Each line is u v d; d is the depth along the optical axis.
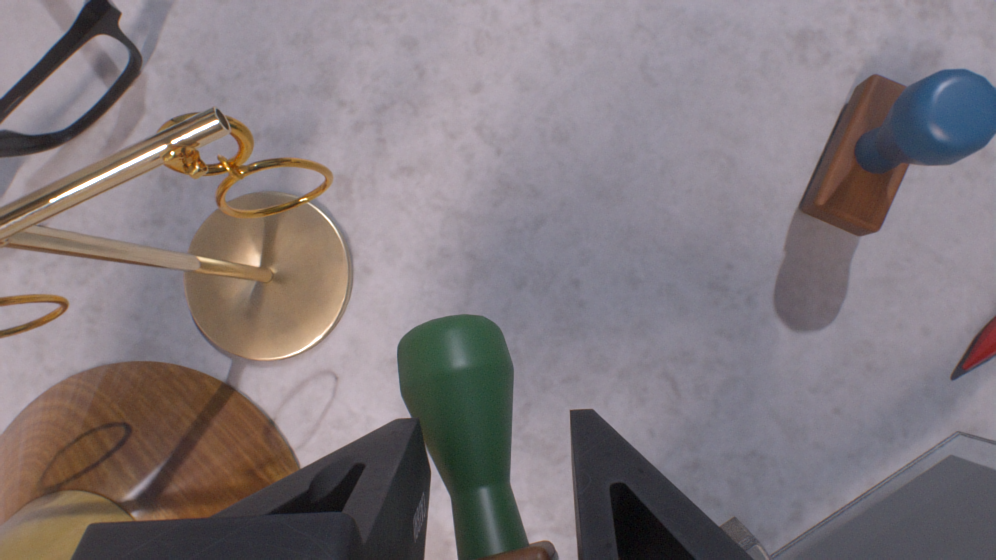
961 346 0.237
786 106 0.243
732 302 0.242
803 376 0.239
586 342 0.244
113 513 0.209
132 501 0.215
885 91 0.224
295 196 0.247
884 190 0.223
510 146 0.248
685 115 0.245
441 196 0.248
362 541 0.087
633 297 0.243
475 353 0.140
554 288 0.245
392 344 0.247
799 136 0.243
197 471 0.227
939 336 0.237
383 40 0.252
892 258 0.239
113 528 0.083
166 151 0.116
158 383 0.243
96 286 0.254
